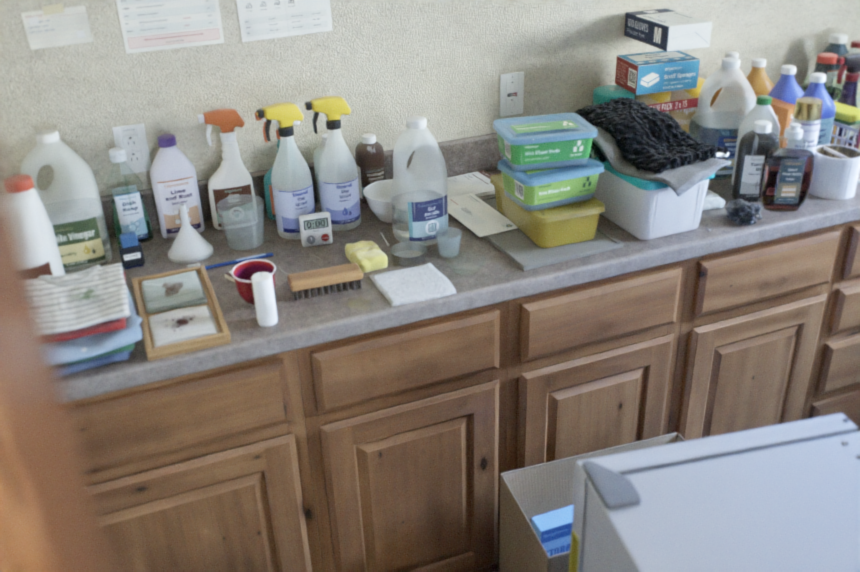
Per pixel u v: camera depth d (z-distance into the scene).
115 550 1.678
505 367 1.883
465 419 1.884
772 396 2.252
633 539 1.205
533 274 1.796
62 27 1.818
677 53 2.261
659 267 1.929
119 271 1.649
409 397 1.817
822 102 2.023
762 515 1.238
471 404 1.865
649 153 1.899
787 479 1.304
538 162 1.844
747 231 1.954
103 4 1.829
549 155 1.841
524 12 2.205
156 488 1.651
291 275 1.742
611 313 1.906
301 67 2.048
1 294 0.252
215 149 2.054
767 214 2.032
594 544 1.322
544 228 1.852
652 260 1.878
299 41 2.020
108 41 1.864
